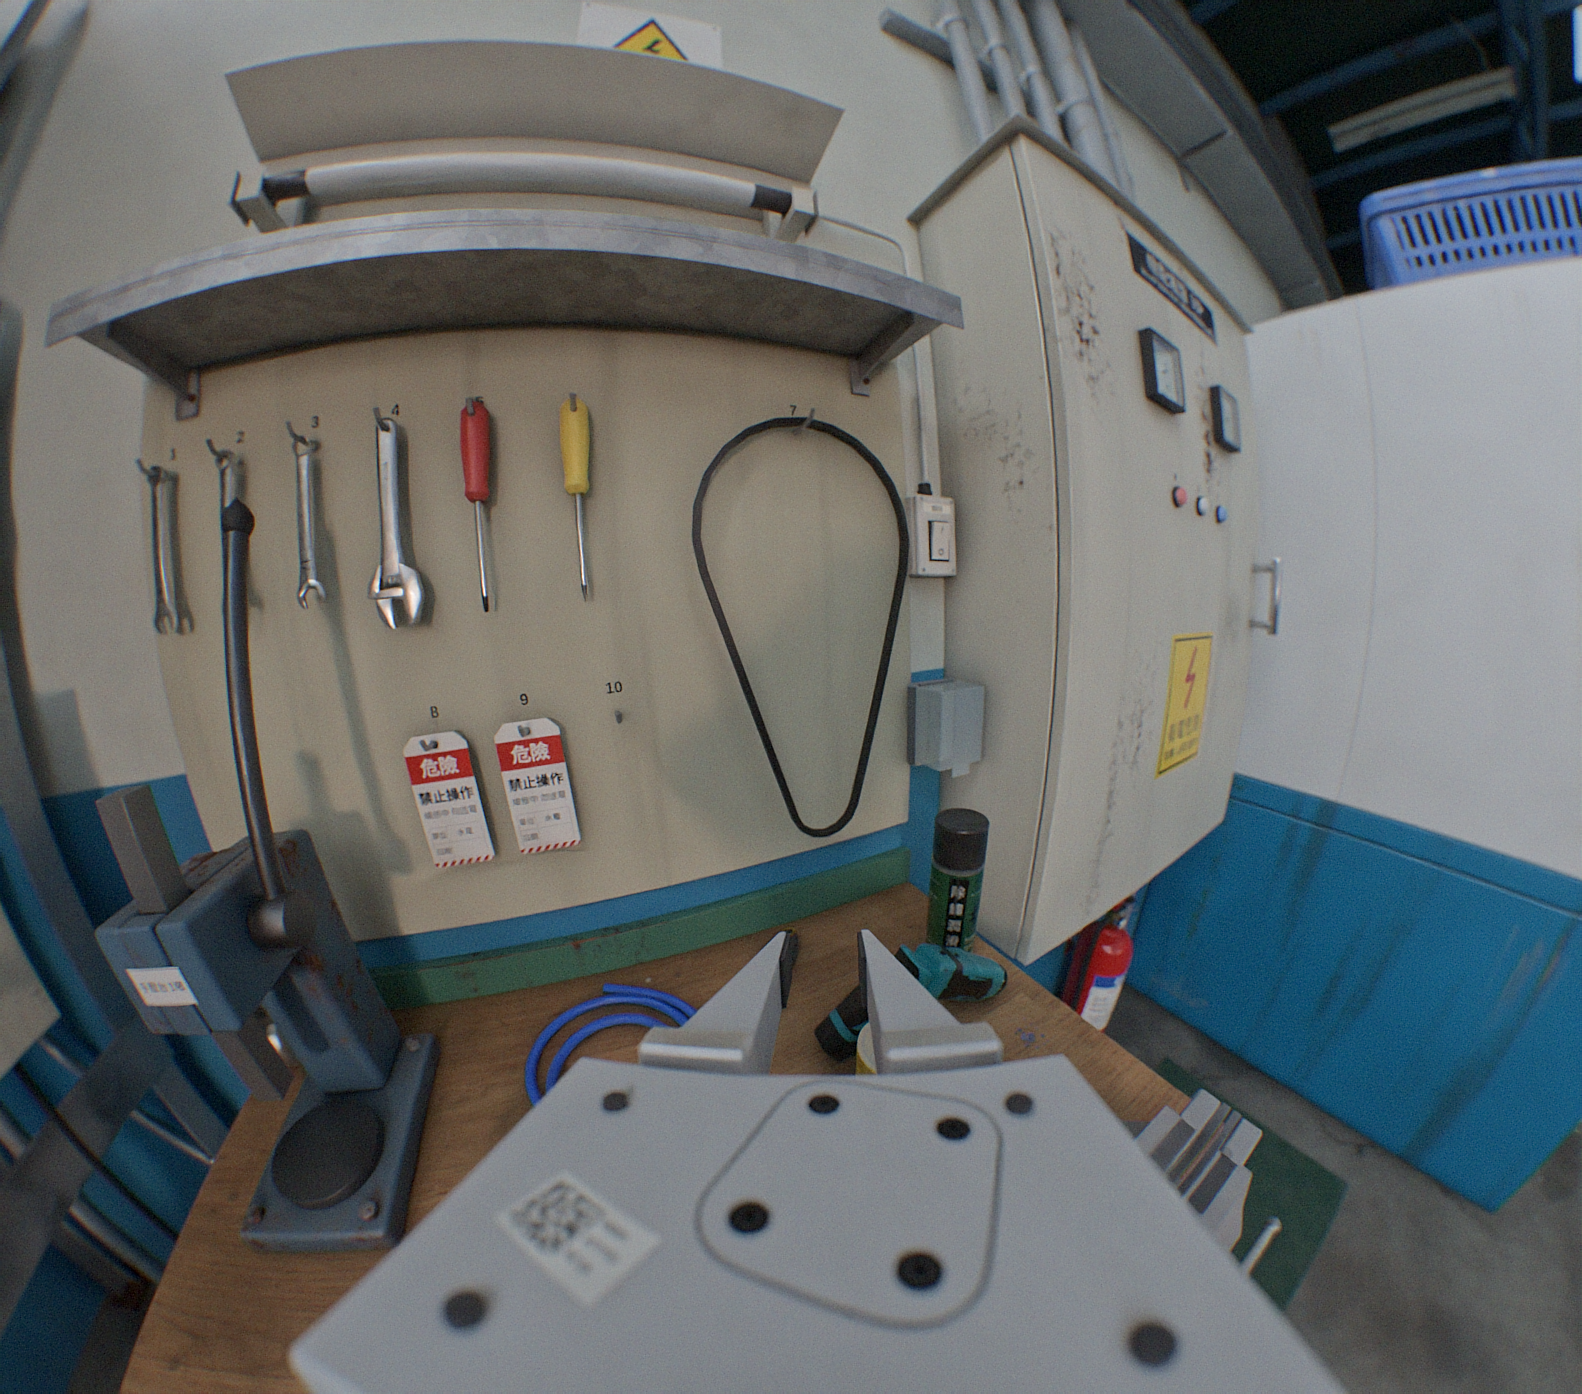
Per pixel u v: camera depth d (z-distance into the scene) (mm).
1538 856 299
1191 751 696
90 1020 252
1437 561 469
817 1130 73
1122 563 502
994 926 643
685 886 595
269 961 224
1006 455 510
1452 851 469
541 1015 472
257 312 223
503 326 372
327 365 309
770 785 599
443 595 411
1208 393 558
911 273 522
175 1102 269
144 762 296
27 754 209
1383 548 568
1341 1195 427
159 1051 275
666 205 407
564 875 515
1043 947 598
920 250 538
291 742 367
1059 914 595
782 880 653
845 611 593
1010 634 562
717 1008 132
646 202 398
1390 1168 406
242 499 302
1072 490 443
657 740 530
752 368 484
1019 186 368
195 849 335
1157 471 511
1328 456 629
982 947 558
